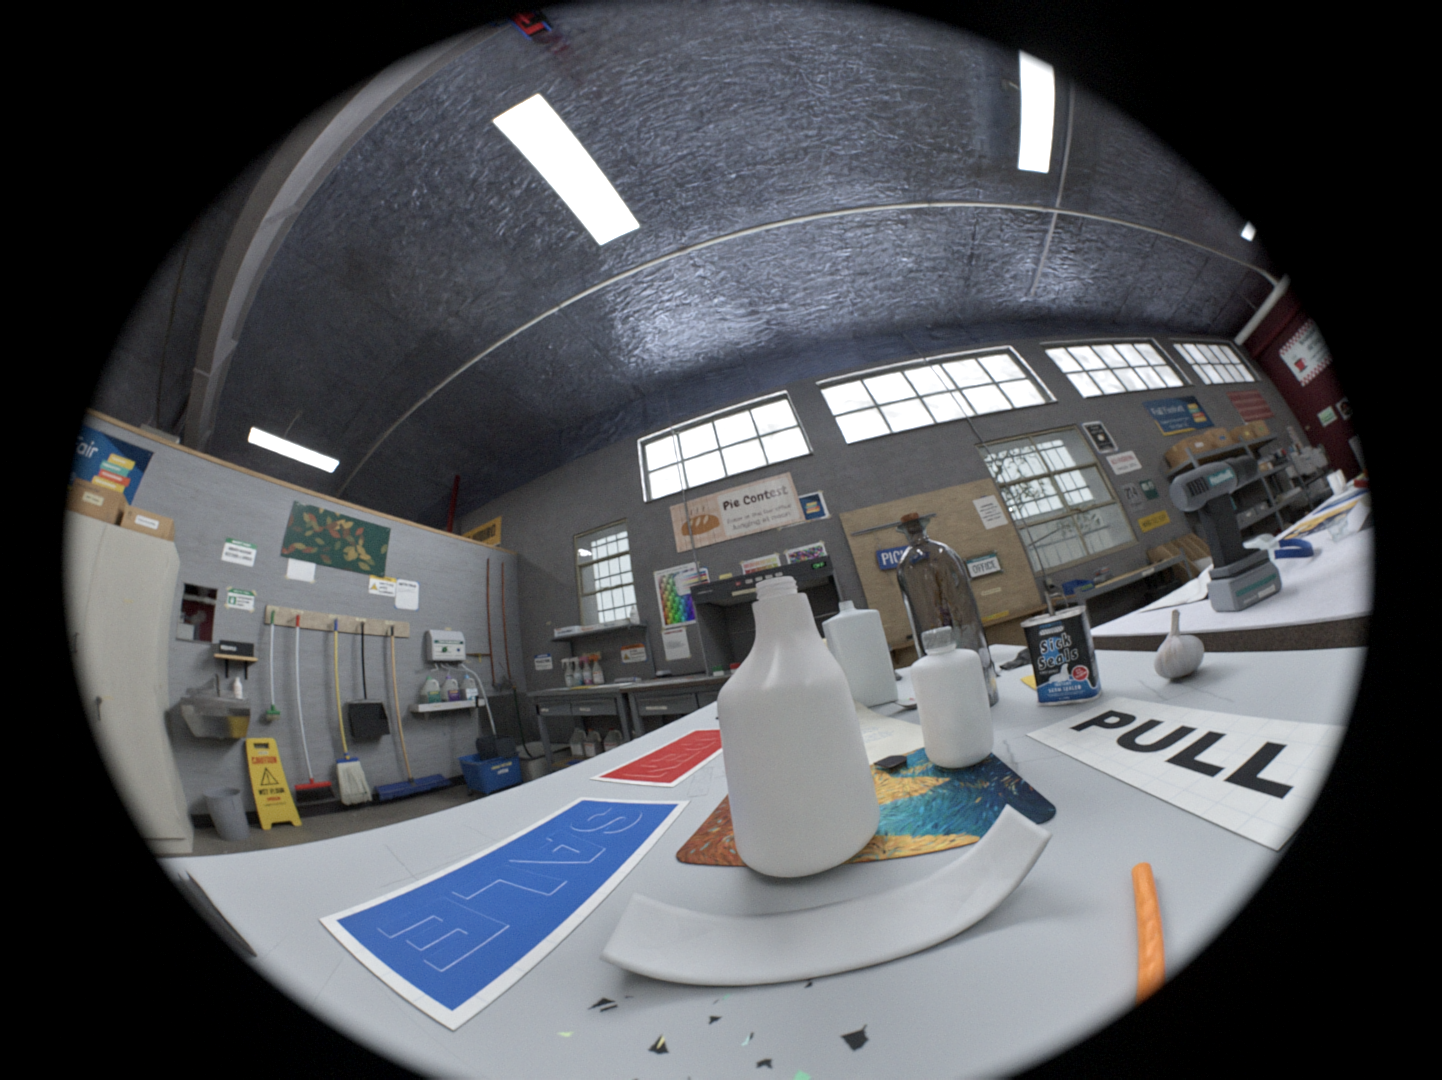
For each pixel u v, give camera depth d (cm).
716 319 273.5
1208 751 6.0
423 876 11.2
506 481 423.5
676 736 56.5
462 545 305.7
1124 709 16.7
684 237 182.1
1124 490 180.6
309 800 93.2
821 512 270.8
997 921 5.6
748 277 226.6
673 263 206.3
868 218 160.3
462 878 12.0
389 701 189.6
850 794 14.7
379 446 330.2
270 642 112.9
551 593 344.1
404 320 186.6
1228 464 17.1
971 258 179.9
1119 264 116.3
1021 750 19.9
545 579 351.5
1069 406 210.0
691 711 201.3
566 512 363.3
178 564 57.4
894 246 184.5
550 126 59.1
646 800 27.9
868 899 9.9
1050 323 226.3
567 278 202.8
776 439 313.1
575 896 12.2
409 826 17.7
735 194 145.5
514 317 228.4
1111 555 179.5
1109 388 202.2
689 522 305.7
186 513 64.4
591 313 245.7
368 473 364.3
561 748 275.9
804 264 212.6
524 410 358.5
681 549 303.0
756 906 11.2
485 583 322.7
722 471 323.6
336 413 249.1
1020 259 164.1
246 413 163.1
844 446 277.1
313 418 234.7
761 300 253.2
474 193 102.1
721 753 42.4
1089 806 9.5
